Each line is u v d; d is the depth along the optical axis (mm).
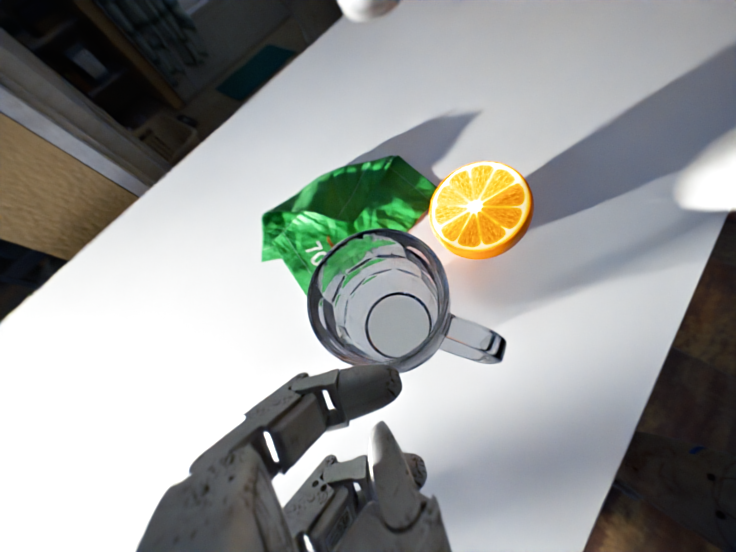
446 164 363
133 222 464
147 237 438
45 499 289
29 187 428
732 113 301
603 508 730
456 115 399
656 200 279
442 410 242
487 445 224
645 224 271
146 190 551
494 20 480
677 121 312
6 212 423
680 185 52
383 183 366
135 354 344
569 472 205
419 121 411
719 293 878
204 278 373
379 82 478
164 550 68
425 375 257
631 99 340
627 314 241
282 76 565
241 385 294
